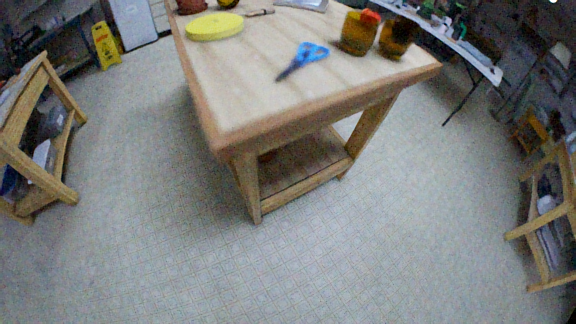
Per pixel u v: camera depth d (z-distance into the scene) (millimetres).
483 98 1953
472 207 994
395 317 656
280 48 386
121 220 928
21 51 950
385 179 1157
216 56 363
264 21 485
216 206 1037
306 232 970
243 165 443
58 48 1694
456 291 664
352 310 713
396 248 894
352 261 871
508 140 1421
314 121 303
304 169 910
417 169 1202
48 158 891
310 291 787
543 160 746
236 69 335
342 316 698
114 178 1084
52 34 1183
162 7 1968
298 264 870
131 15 1777
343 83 322
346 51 398
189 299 730
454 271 748
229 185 1115
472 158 1269
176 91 1597
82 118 1320
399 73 364
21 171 508
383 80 339
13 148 448
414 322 613
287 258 888
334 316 702
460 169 1200
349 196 1092
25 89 589
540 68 1249
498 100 2001
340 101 296
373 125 744
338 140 1017
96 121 1385
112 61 1901
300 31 449
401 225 973
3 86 542
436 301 660
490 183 1105
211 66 341
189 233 937
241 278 820
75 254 733
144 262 809
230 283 801
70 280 621
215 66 341
